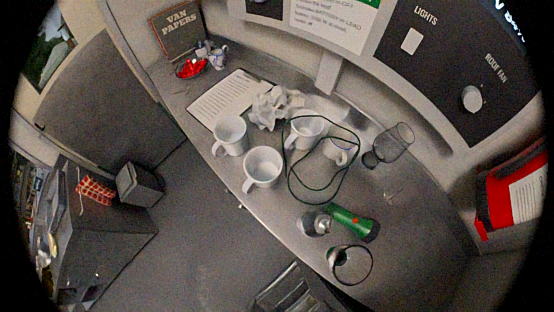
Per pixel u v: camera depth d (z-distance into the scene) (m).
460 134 0.156
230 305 0.847
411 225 0.353
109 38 0.344
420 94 0.194
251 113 0.477
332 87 0.406
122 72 0.556
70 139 0.391
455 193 0.272
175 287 0.857
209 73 0.614
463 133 0.149
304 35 0.293
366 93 0.372
